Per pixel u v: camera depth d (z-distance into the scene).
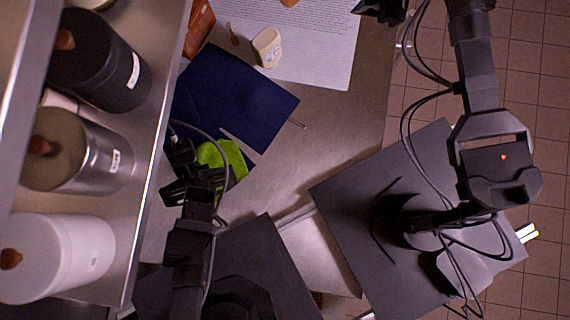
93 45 0.457
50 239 0.428
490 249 0.934
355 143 1.015
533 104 1.825
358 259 0.940
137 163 0.565
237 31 1.066
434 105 1.838
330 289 0.967
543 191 1.770
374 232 0.938
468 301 1.715
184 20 0.604
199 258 0.626
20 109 0.260
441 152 0.969
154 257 0.990
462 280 0.875
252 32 1.064
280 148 1.019
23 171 0.439
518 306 1.706
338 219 0.954
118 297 0.540
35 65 0.267
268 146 1.018
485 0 0.538
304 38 1.058
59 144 0.442
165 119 0.590
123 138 0.557
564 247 1.734
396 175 0.964
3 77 0.248
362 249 0.943
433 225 0.758
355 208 0.956
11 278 0.423
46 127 0.445
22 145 0.266
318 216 0.992
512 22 1.882
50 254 0.425
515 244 0.934
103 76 0.463
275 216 0.996
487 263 0.930
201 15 0.980
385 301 0.925
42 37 0.269
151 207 1.008
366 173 0.967
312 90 1.038
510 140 1.805
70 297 0.542
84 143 0.442
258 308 0.922
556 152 1.792
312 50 1.052
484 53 0.536
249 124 1.028
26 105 0.264
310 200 0.998
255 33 1.064
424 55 1.872
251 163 1.014
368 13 0.695
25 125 0.266
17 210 0.561
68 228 0.455
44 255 0.425
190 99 1.029
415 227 0.788
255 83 1.037
